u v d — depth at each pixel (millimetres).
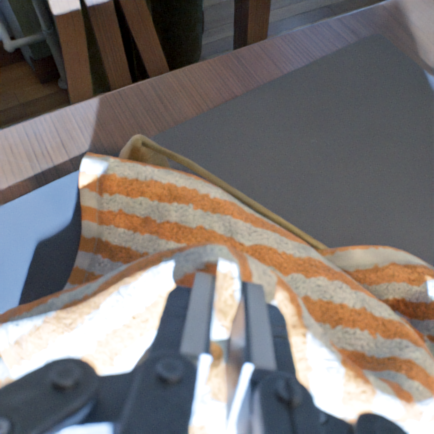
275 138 257
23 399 60
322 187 241
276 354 90
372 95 283
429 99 286
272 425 65
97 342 130
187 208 176
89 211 191
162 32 1139
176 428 61
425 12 341
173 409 64
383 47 309
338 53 301
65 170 236
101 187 183
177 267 119
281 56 299
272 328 99
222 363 107
